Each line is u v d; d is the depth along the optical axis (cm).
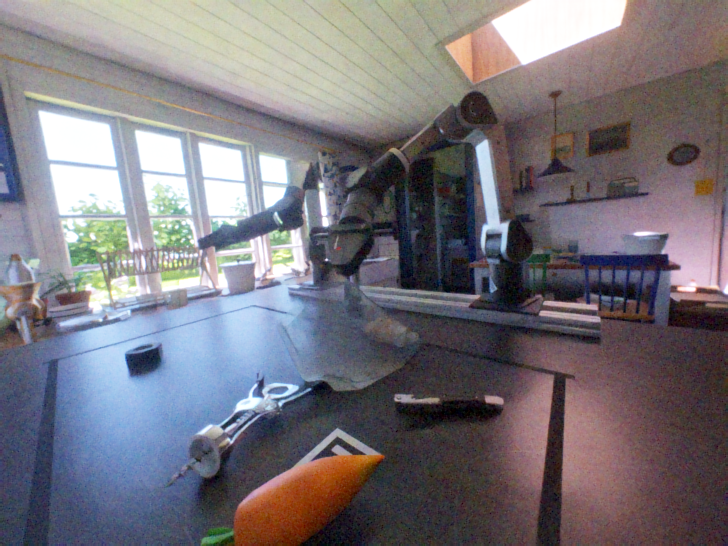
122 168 152.1
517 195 287.7
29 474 25.8
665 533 16.9
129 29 124.8
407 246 319.1
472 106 48.1
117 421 32.9
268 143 215.9
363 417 29.9
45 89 124.0
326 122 243.4
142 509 21.3
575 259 209.1
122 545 18.8
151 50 139.0
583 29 156.1
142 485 23.5
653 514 18.0
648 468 21.3
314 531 17.3
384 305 73.0
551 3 163.4
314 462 19.7
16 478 25.4
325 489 18.0
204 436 23.5
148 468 25.3
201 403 35.2
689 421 25.6
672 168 216.2
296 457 25.2
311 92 191.4
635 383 32.0
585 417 27.2
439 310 62.7
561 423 26.6
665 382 31.7
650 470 21.1
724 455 21.9
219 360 48.0
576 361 37.9
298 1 117.5
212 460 24.6
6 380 47.0
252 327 65.3
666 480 20.2
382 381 36.9
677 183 215.6
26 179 119.5
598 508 18.7
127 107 147.1
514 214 53.1
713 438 23.5
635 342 42.0
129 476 24.6
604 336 45.0
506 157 51.7
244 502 17.8
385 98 208.7
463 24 138.8
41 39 125.8
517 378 35.0
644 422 26.0
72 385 43.1
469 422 27.9
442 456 24.0
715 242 206.8
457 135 54.1
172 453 27.0
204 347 54.9
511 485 20.8
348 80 180.4
